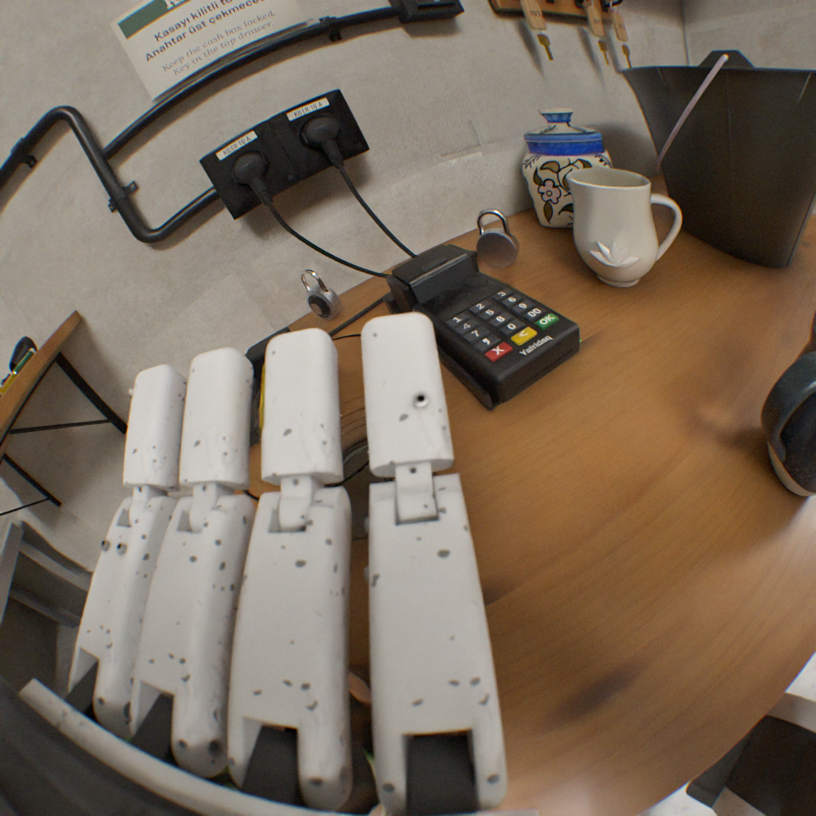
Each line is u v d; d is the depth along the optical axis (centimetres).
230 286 39.9
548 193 34.7
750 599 8.8
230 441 6.0
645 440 18.2
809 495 8.5
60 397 34.9
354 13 18.7
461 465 22.5
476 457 22.5
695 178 21.3
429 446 5.5
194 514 5.5
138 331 37.2
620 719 8.8
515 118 35.6
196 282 37.5
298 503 5.5
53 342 23.8
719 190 19.1
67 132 13.6
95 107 13.8
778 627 6.6
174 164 25.9
